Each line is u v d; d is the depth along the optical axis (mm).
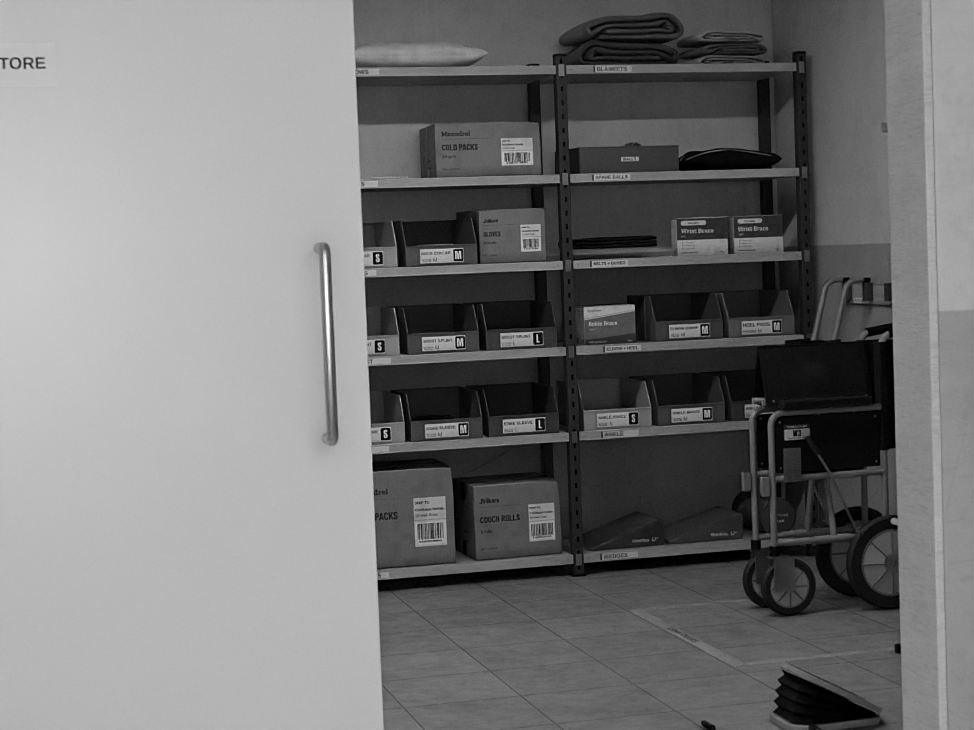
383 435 6773
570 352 6914
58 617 3032
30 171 2988
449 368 7212
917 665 3596
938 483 3499
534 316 7195
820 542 6090
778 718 4698
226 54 3059
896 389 3621
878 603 6102
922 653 3574
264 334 3097
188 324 3064
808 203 7135
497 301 7208
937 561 3507
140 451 3054
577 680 5281
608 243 7035
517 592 6679
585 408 7322
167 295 3053
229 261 3077
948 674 3523
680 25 7037
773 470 6036
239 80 3067
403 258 6799
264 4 3071
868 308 6796
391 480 6805
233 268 3079
